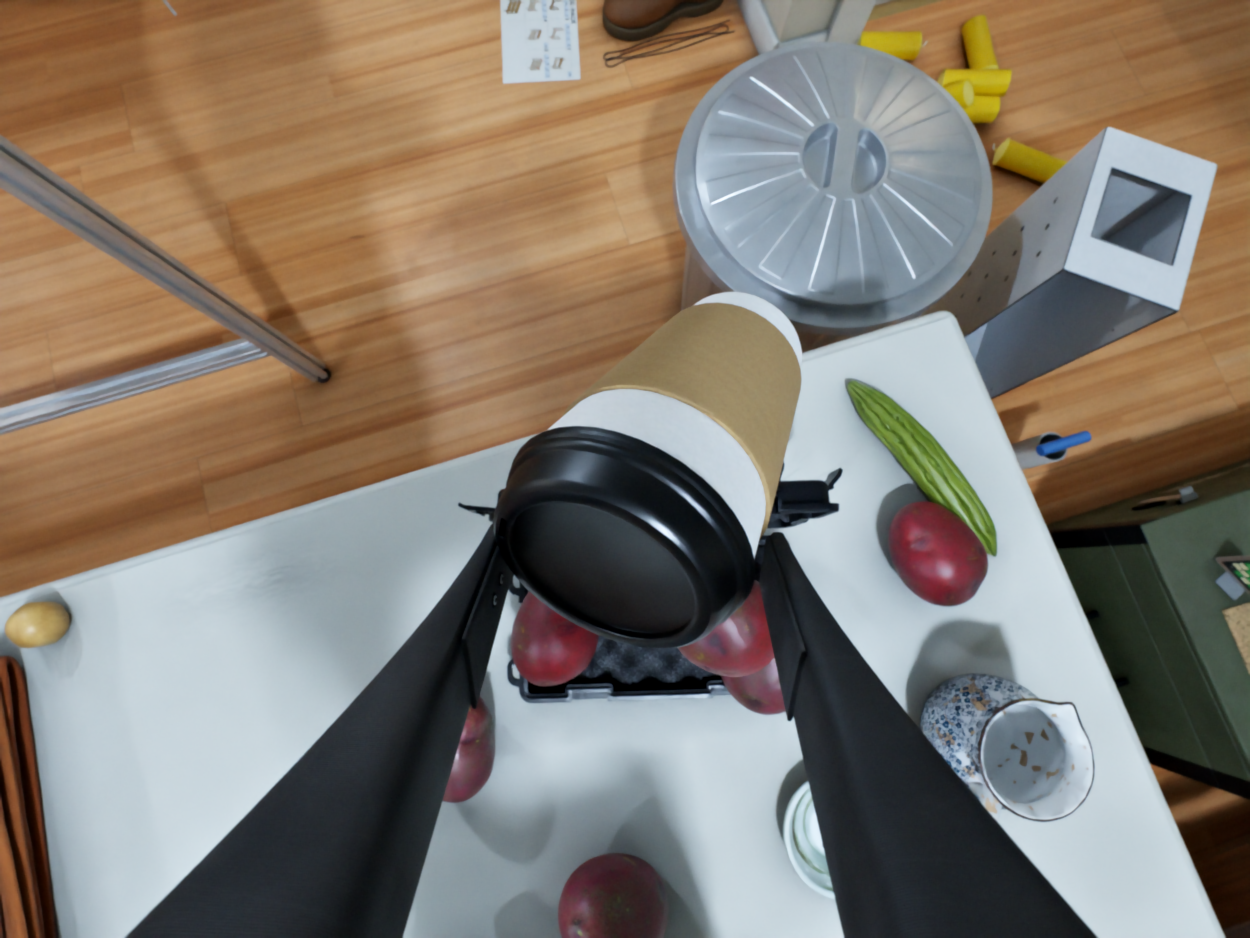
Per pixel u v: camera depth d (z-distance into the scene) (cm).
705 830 52.3
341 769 10.1
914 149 86.0
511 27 152.2
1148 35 152.1
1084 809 52.7
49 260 141.2
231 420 134.6
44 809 52.6
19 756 52.6
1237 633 93.1
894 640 55.1
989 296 102.8
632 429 13.7
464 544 56.6
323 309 139.2
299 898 8.3
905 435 54.8
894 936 8.3
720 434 14.5
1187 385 136.3
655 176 145.1
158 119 147.6
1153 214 94.9
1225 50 151.4
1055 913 8.3
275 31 152.0
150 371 114.1
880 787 9.9
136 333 138.1
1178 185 84.9
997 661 54.8
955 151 87.2
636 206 143.8
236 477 132.4
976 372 59.8
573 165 145.6
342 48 151.2
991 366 128.1
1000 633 55.2
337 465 132.9
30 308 139.1
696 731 53.7
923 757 10.4
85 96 148.7
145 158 145.8
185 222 142.9
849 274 84.1
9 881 47.9
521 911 51.2
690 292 114.2
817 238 84.1
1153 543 95.8
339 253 141.6
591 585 15.5
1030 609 55.6
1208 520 96.4
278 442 133.7
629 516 12.7
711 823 52.4
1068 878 51.7
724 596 13.7
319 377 134.3
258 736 53.6
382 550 56.5
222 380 136.2
